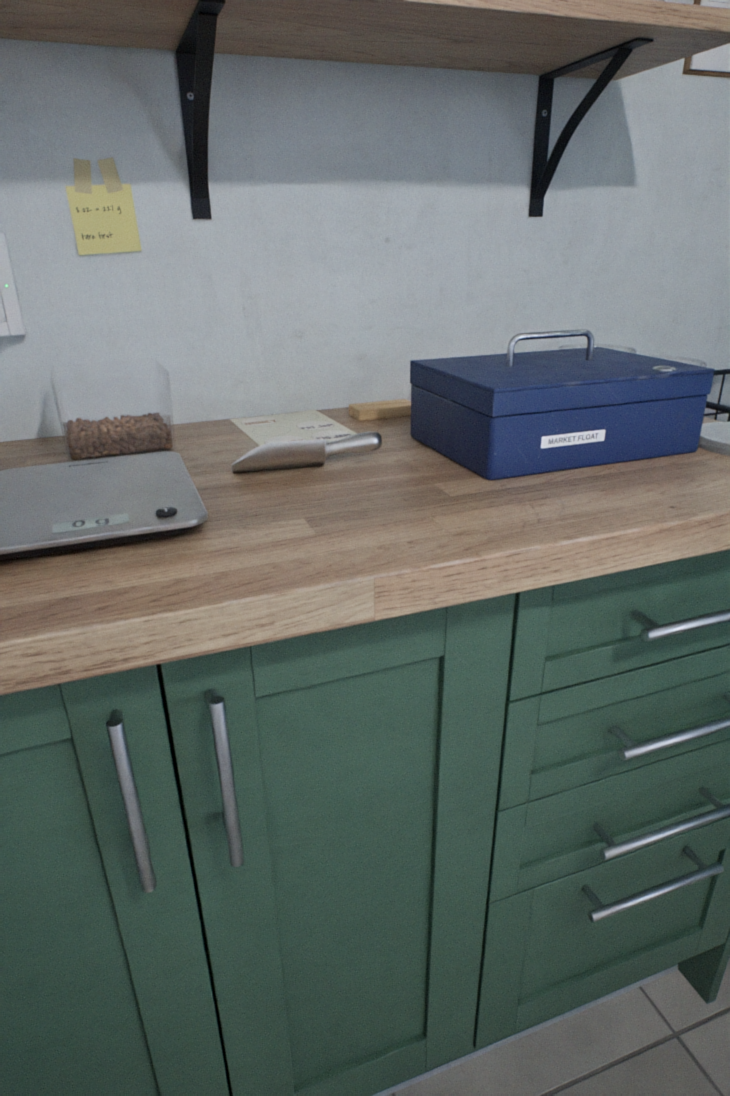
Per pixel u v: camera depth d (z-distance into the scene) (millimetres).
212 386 966
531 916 832
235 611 483
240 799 603
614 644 693
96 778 544
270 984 714
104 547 570
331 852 679
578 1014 1097
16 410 891
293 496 676
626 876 871
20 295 843
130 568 531
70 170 811
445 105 926
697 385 751
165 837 591
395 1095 997
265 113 857
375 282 987
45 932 596
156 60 798
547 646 670
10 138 780
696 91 1041
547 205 1030
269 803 626
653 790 830
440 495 671
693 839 892
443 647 614
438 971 810
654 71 1006
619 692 723
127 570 528
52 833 559
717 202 1129
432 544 563
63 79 775
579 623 673
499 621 625
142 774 557
